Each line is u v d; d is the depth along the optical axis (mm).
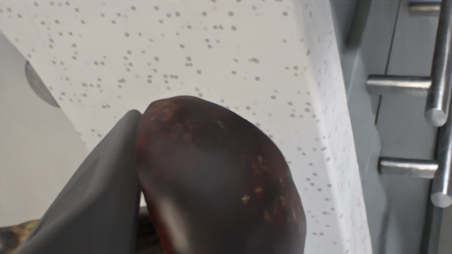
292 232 106
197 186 100
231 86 256
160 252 113
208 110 110
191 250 98
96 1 249
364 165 410
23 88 572
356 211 306
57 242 79
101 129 294
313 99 248
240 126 109
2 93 583
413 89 399
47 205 662
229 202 101
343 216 287
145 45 255
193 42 248
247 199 102
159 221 99
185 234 98
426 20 662
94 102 284
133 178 103
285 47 237
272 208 104
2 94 584
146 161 101
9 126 608
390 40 466
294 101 251
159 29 248
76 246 82
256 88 253
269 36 236
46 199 658
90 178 108
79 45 265
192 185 100
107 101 281
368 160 420
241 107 261
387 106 464
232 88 256
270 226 103
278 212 104
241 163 104
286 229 105
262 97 255
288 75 244
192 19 241
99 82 275
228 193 101
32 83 531
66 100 289
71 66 274
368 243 331
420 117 648
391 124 479
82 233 84
